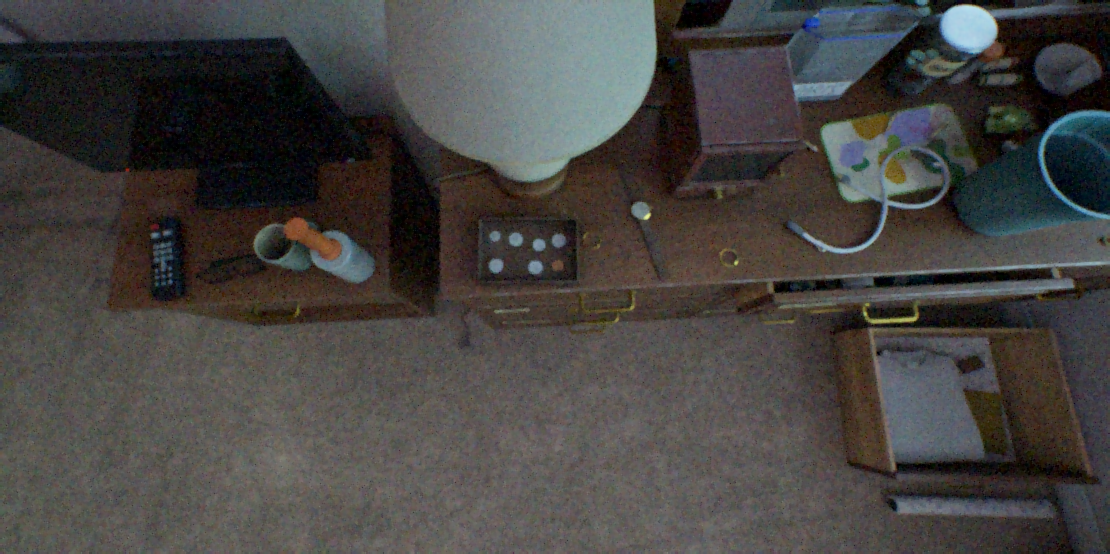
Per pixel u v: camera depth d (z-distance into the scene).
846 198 0.823
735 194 0.816
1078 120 0.695
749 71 0.680
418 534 1.443
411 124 1.136
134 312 1.583
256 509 1.455
